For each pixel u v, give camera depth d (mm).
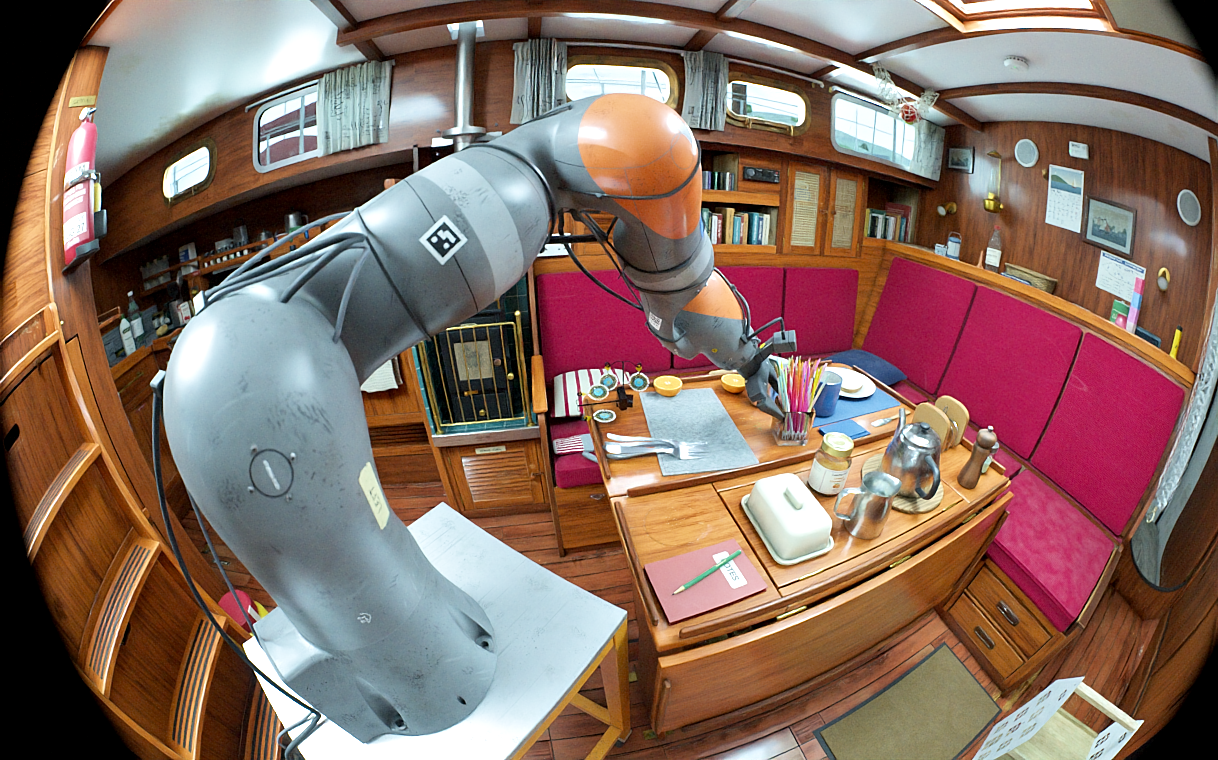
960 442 746
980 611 802
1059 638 466
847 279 1954
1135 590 505
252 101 842
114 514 259
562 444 1280
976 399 1350
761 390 744
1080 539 643
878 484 587
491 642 381
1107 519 630
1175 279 469
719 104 1333
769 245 1839
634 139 340
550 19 1007
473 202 266
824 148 1575
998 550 780
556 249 1577
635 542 587
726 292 704
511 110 1232
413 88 1089
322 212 1572
